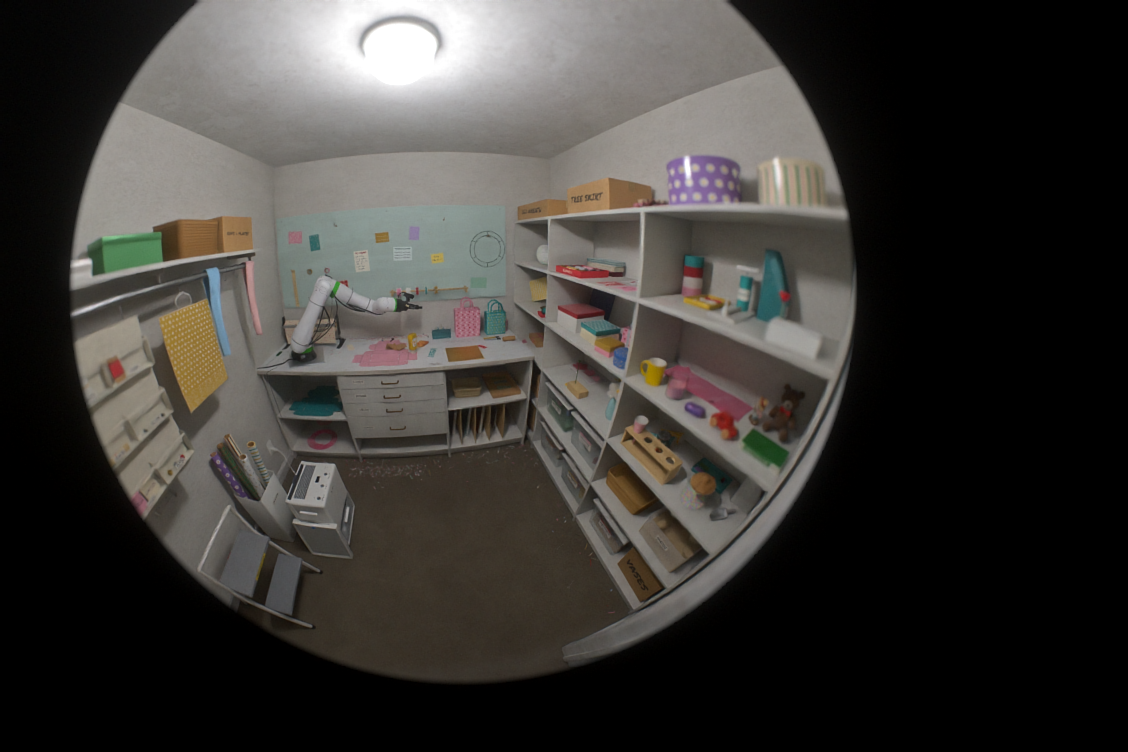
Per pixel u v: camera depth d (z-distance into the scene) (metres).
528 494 1.482
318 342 1.939
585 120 1.250
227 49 0.381
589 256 1.677
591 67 0.729
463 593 0.783
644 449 0.892
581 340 1.389
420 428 1.778
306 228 1.897
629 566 0.673
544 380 1.816
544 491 1.489
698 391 0.741
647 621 0.171
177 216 0.771
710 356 0.808
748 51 0.263
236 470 0.886
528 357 1.785
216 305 0.903
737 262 0.672
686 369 0.906
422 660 0.363
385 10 0.462
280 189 1.798
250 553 0.531
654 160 1.036
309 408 1.749
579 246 1.649
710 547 0.323
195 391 0.700
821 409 0.165
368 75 0.815
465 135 1.628
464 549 1.080
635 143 1.137
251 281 1.234
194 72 0.388
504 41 0.646
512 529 1.207
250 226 1.186
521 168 2.117
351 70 0.754
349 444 1.858
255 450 0.946
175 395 0.689
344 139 1.490
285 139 1.269
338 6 0.400
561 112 1.193
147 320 0.588
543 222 2.001
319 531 0.909
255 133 1.059
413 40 0.560
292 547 0.894
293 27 0.425
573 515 1.234
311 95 0.868
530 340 2.311
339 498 1.126
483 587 0.818
